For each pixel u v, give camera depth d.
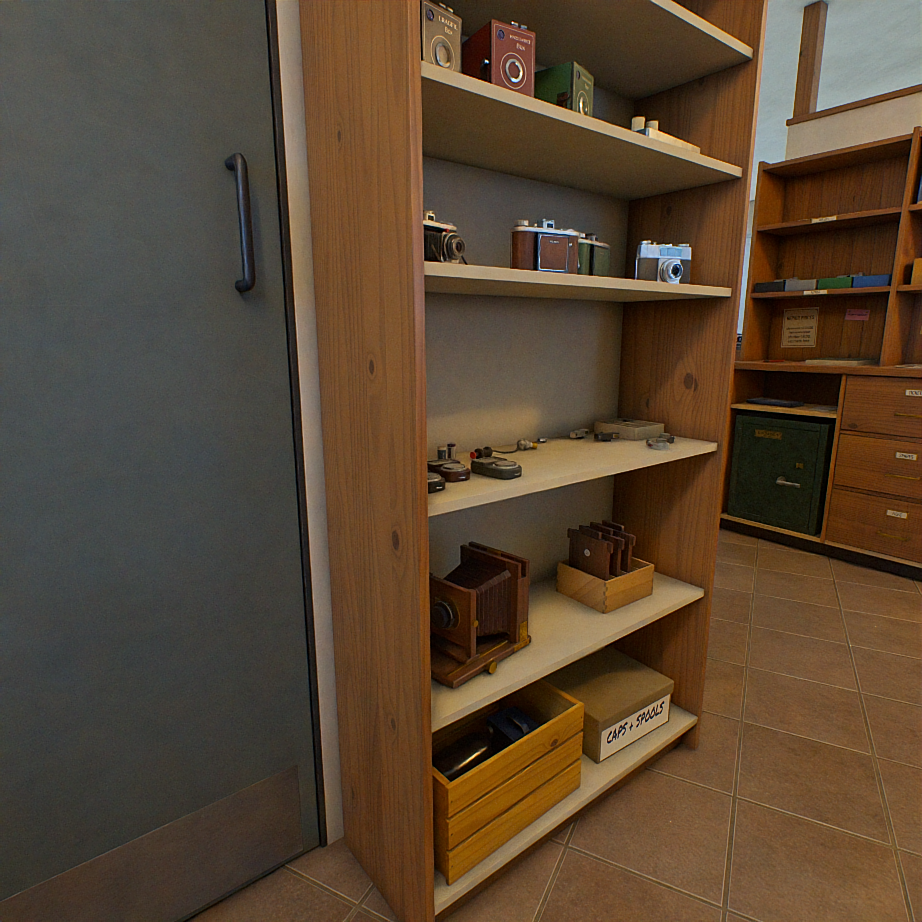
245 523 1.016
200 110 0.871
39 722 0.873
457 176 1.132
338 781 1.224
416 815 0.966
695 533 1.428
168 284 0.883
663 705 1.445
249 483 1.009
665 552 1.502
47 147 0.770
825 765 1.460
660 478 1.485
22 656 0.846
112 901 0.981
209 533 0.981
